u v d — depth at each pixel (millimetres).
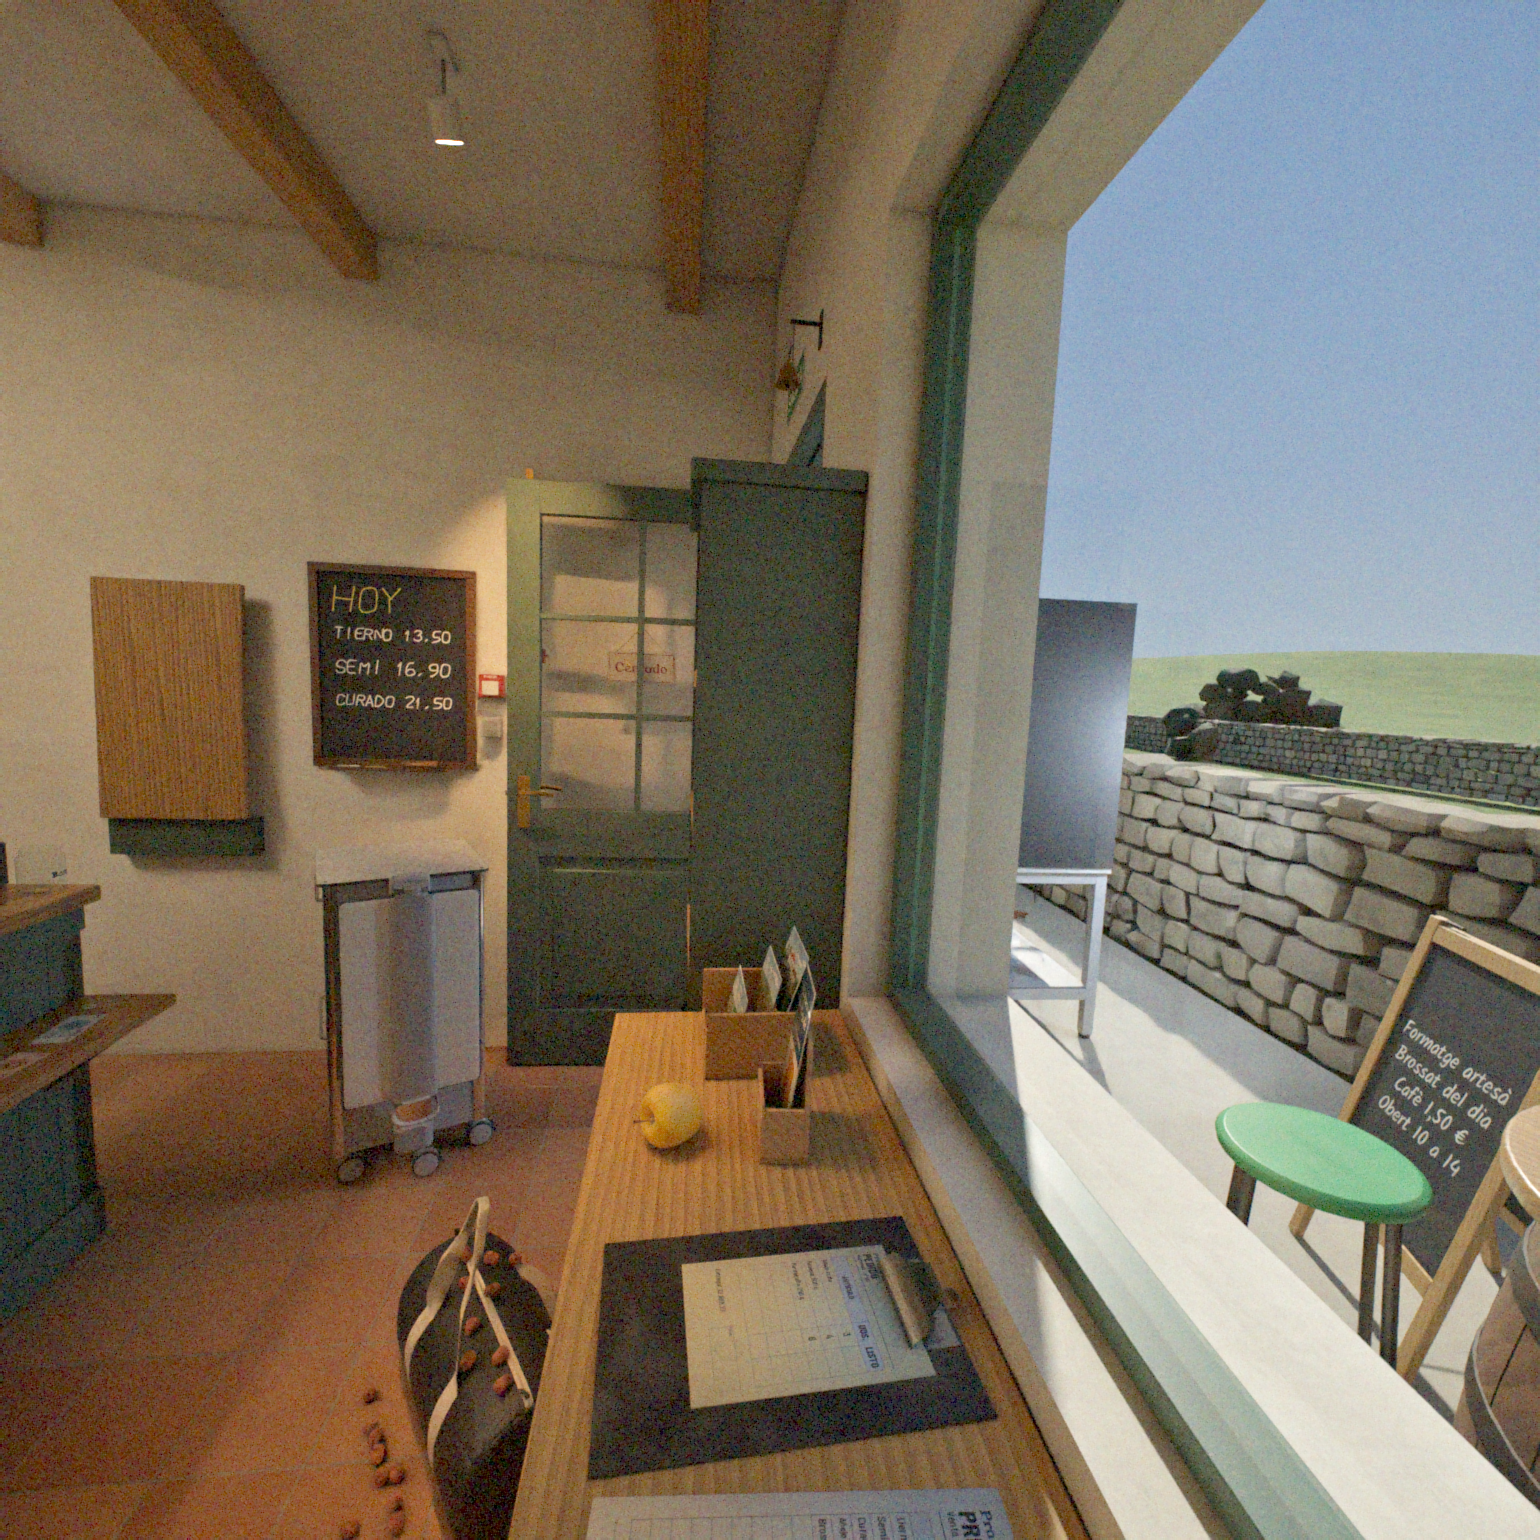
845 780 1307
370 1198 2004
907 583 1224
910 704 1217
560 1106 2469
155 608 2439
